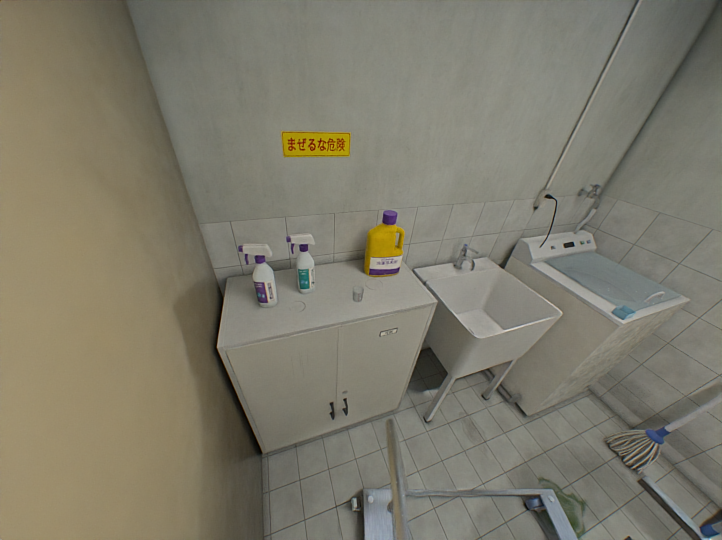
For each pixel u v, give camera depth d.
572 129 1.143
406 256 1.272
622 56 1.007
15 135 0.229
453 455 1.327
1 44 0.225
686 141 1.146
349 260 1.168
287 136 0.793
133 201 0.421
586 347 1.138
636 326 1.098
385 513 1.039
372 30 0.707
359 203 1.013
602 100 1.103
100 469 0.273
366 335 0.939
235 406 0.899
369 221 1.079
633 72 1.069
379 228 0.962
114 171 0.378
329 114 0.796
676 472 1.300
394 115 0.861
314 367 0.951
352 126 0.838
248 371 0.841
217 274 0.993
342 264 1.135
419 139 0.939
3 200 0.212
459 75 0.852
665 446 1.350
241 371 0.830
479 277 1.374
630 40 0.977
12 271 0.211
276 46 0.662
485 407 1.551
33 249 0.233
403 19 0.715
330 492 1.174
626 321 1.010
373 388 1.213
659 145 1.231
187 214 0.683
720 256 1.097
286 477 1.212
